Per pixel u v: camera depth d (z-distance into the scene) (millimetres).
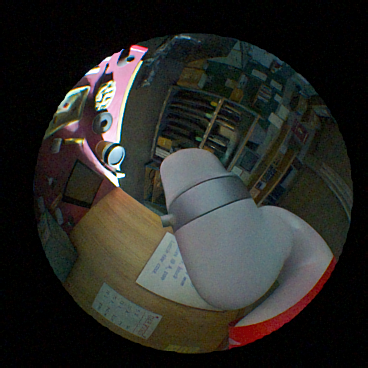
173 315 144
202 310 174
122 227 300
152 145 1760
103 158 191
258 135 1209
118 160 230
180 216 72
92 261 162
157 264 258
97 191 283
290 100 718
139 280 199
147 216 371
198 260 56
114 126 227
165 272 248
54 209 85
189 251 62
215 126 1519
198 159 98
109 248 228
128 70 89
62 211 125
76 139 109
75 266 99
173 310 159
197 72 886
